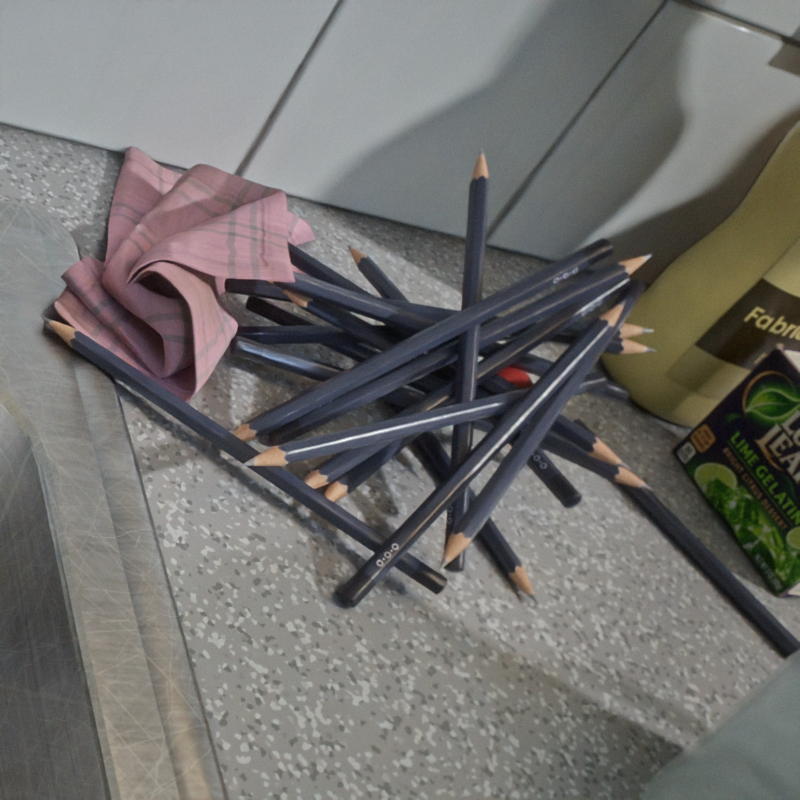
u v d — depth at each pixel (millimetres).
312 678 435
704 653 528
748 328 605
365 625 463
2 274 521
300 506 495
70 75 589
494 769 438
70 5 563
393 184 664
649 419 645
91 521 444
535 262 718
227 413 518
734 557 587
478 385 531
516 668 478
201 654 424
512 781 437
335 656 447
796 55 645
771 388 586
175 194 576
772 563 579
